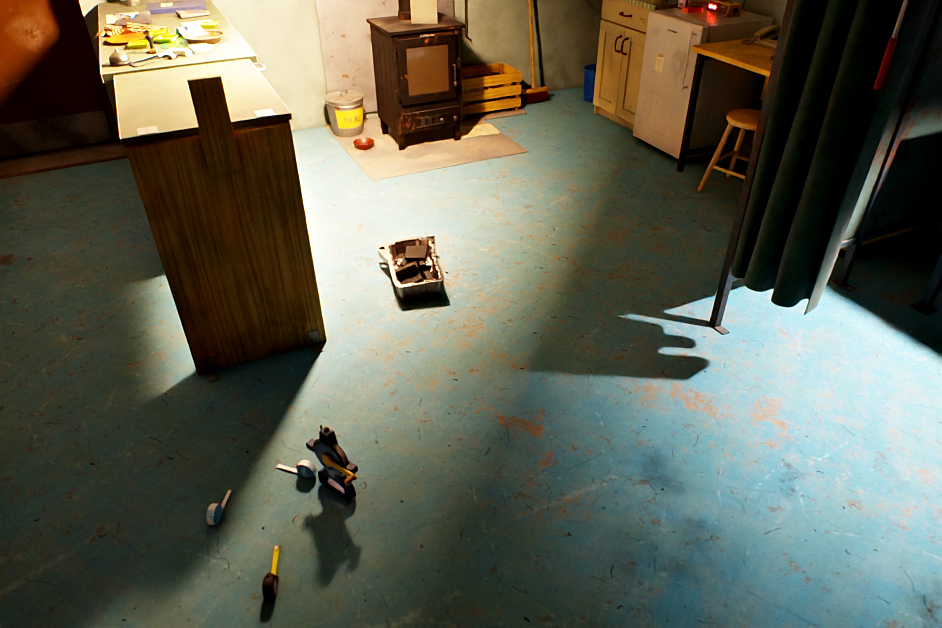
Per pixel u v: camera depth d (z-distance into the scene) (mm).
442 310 2921
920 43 2422
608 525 1989
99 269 3236
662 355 2650
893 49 1789
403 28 4044
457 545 1938
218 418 2379
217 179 2204
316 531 1982
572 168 4194
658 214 3663
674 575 1849
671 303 2950
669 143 4232
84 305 2979
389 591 1819
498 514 2027
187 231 2254
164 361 2647
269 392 2491
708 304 2941
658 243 3396
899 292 3009
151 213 2171
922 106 2628
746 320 2840
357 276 3158
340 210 3734
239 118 2172
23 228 3601
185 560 1902
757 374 2549
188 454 2238
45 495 2097
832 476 2131
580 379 2536
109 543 1950
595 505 2050
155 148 2070
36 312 2938
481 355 2661
